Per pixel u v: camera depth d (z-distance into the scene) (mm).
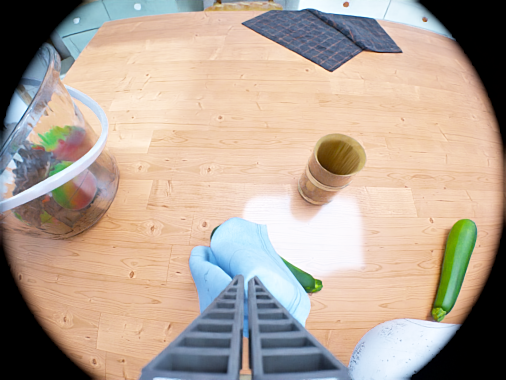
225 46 625
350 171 345
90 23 914
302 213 409
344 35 644
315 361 59
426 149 466
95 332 325
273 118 505
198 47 627
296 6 950
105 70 599
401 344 139
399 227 394
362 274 362
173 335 327
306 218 405
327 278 361
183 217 409
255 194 427
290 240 389
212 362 58
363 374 140
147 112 520
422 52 626
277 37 636
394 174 440
